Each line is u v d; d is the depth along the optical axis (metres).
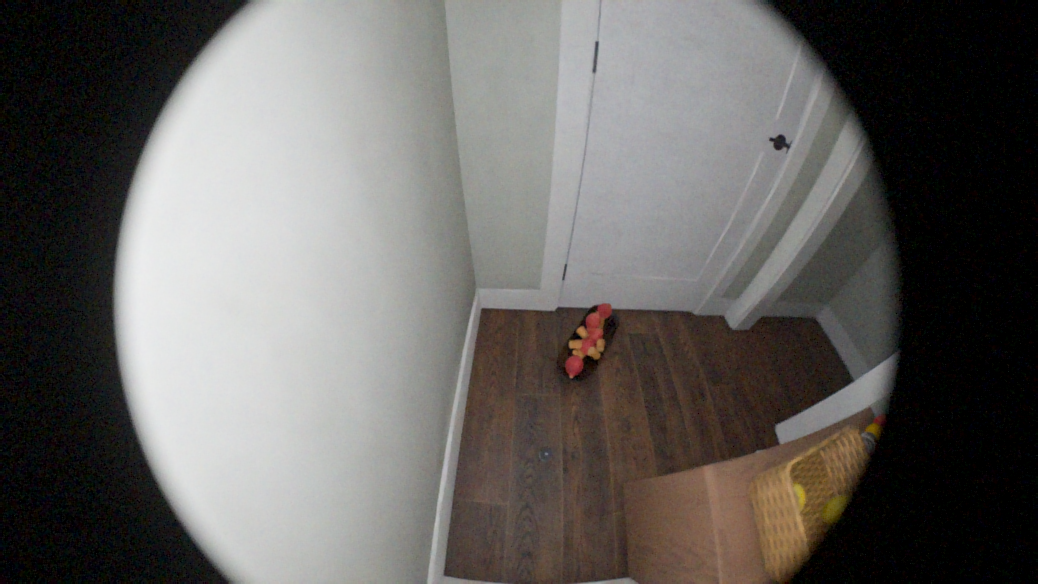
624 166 0.719
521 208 0.863
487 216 0.895
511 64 0.516
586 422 0.866
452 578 0.502
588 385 0.971
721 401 0.860
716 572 0.223
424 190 0.490
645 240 0.926
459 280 0.847
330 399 0.234
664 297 1.146
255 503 0.112
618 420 0.862
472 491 0.708
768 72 0.372
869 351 0.675
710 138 0.588
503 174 0.771
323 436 0.214
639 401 0.907
